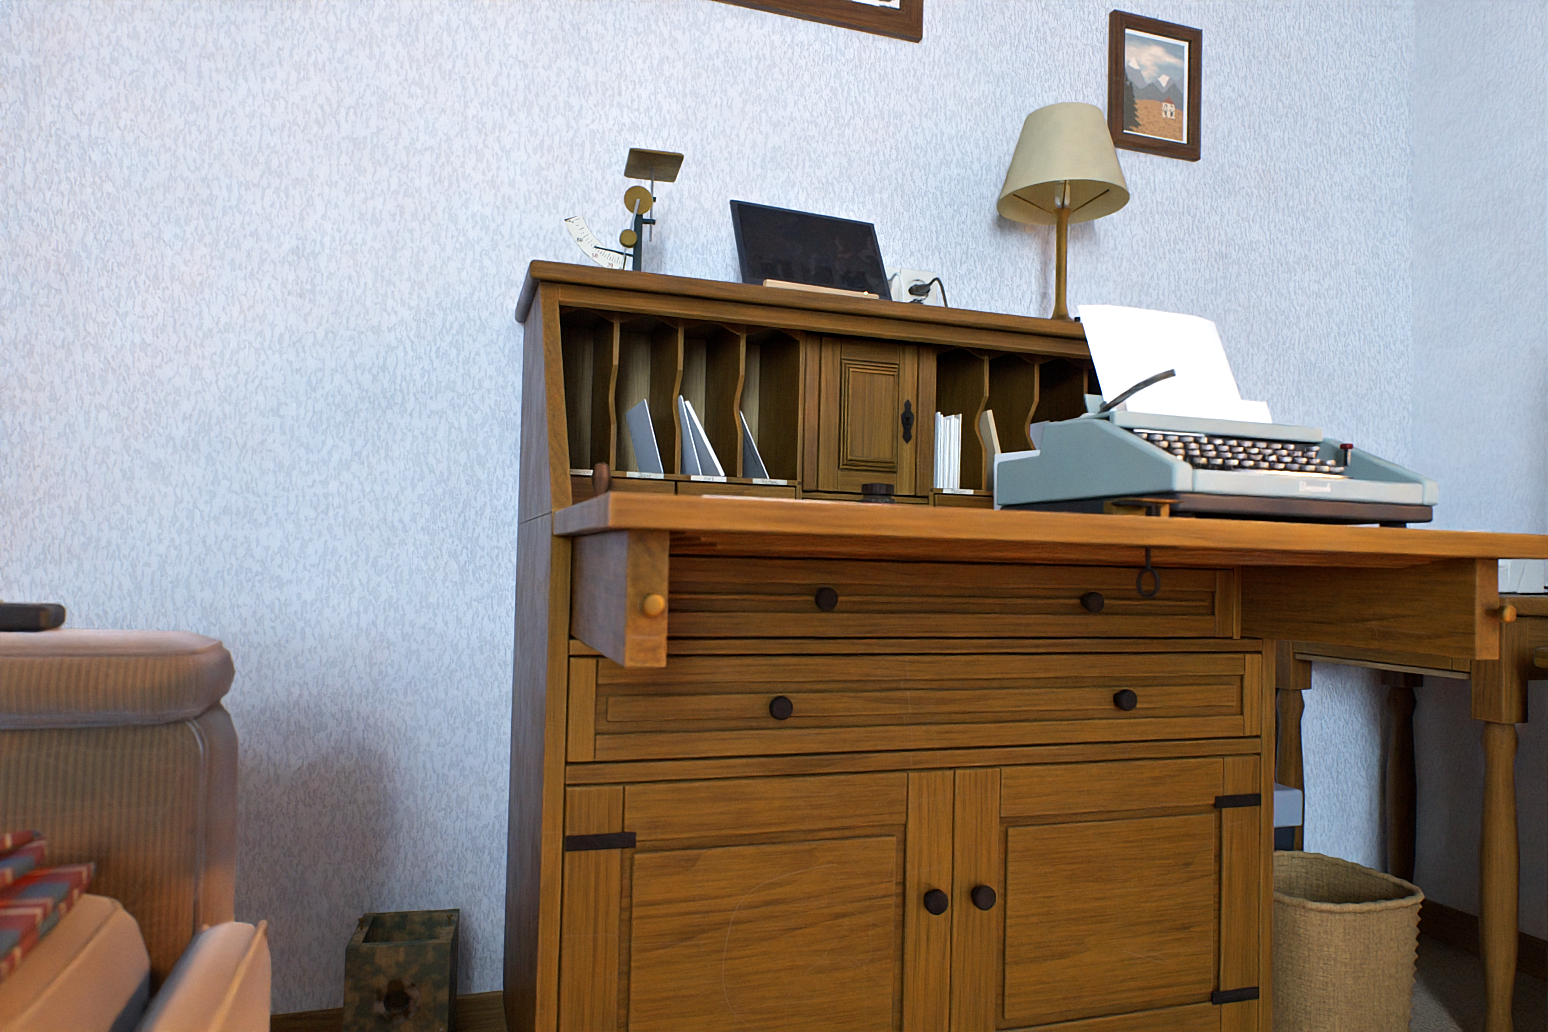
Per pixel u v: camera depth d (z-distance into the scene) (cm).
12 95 131.5
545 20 153.5
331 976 141.3
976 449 152.6
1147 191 188.2
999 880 119.9
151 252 136.2
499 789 149.0
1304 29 201.0
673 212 159.3
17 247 131.3
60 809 73.8
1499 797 149.8
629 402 153.4
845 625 113.5
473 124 149.9
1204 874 128.6
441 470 147.4
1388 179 207.3
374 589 144.2
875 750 116.3
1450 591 104.5
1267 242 196.9
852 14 167.6
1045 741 121.4
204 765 78.0
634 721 106.1
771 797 110.4
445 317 148.0
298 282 141.9
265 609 139.7
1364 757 202.0
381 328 145.2
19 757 73.2
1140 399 116.4
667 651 107.2
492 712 149.0
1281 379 197.3
